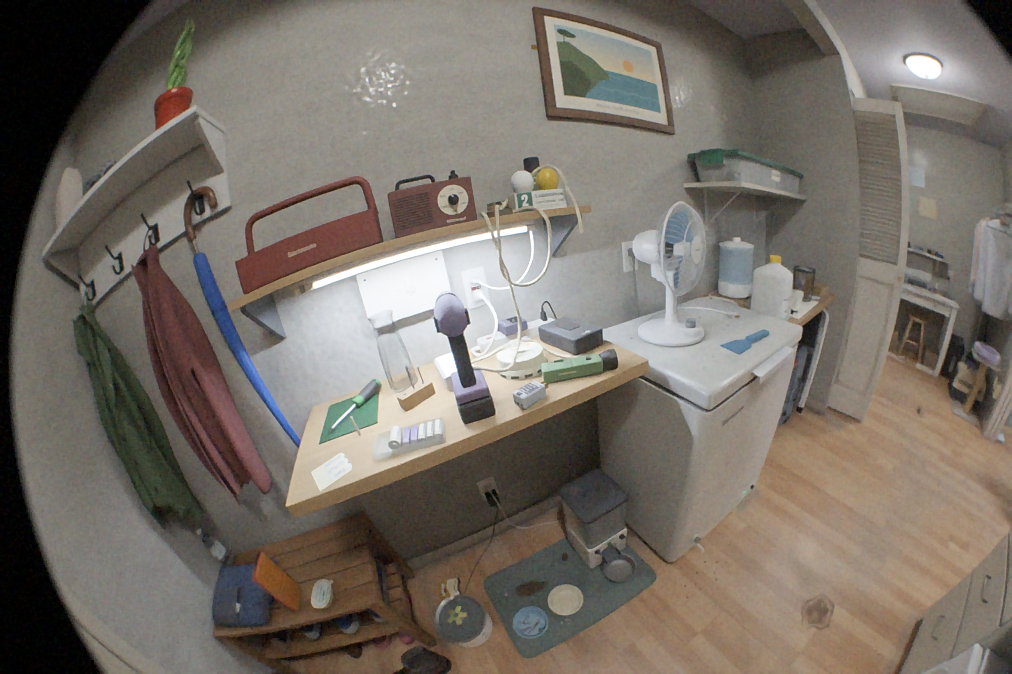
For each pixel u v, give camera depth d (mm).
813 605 698
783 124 1154
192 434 441
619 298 1182
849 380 1465
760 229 1566
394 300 755
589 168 922
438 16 477
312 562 695
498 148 761
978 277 763
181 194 309
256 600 487
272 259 429
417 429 582
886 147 750
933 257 1374
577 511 964
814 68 775
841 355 1480
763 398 861
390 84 533
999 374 697
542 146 819
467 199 639
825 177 1108
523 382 727
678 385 729
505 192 826
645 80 860
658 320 972
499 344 912
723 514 1116
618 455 1110
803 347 1399
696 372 725
